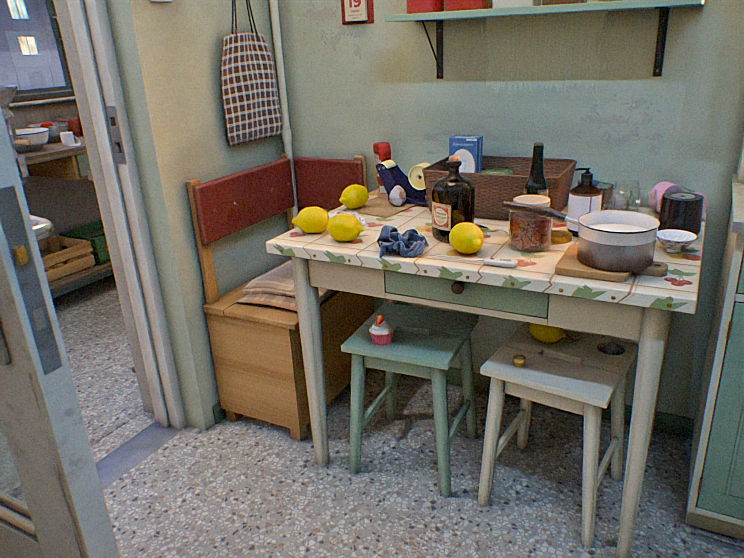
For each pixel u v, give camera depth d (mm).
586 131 1811
